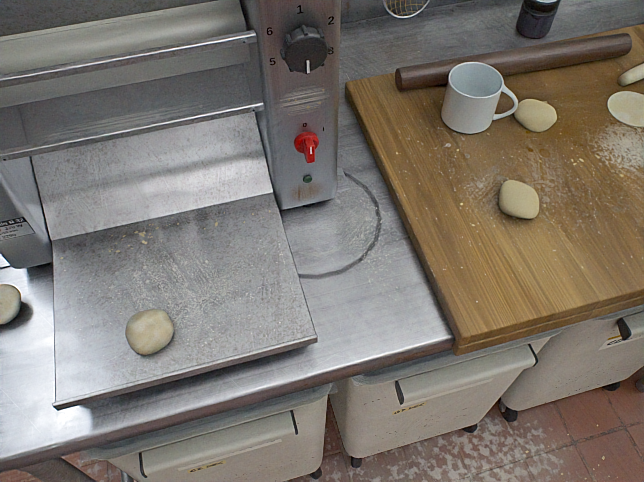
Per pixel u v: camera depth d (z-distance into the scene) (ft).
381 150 3.179
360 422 3.929
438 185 3.035
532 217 2.855
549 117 3.193
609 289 2.673
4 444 2.389
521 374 4.544
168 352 2.396
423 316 2.710
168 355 2.389
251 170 2.851
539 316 2.600
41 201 2.703
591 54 3.493
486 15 4.036
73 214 2.723
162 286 2.575
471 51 3.813
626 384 5.564
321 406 3.397
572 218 2.907
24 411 2.465
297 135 2.555
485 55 3.411
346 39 3.894
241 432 3.144
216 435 3.136
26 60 2.118
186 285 2.577
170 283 2.585
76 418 2.447
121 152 2.761
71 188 2.724
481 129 3.222
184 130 2.807
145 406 2.476
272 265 2.635
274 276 2.602
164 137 2.792
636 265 2.746
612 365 4.568
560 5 4.098
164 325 2.363
